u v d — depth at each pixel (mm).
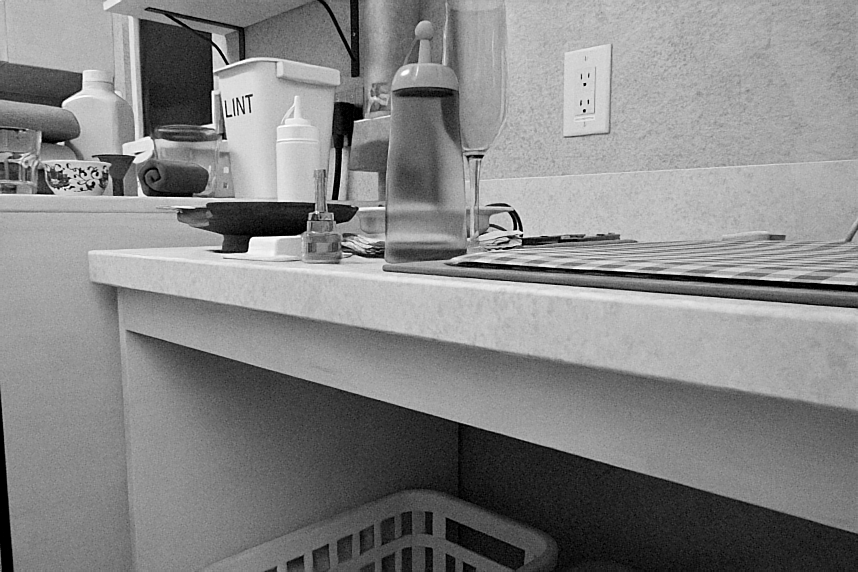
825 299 273
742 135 880
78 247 818
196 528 894
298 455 1003
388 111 1205
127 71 2213
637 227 970
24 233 776
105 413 854
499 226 1094
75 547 840
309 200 887
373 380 492
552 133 1082
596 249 501
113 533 872
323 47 1473
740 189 867
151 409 840
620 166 1004
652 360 306
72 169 844
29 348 788
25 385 788
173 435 862
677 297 306
